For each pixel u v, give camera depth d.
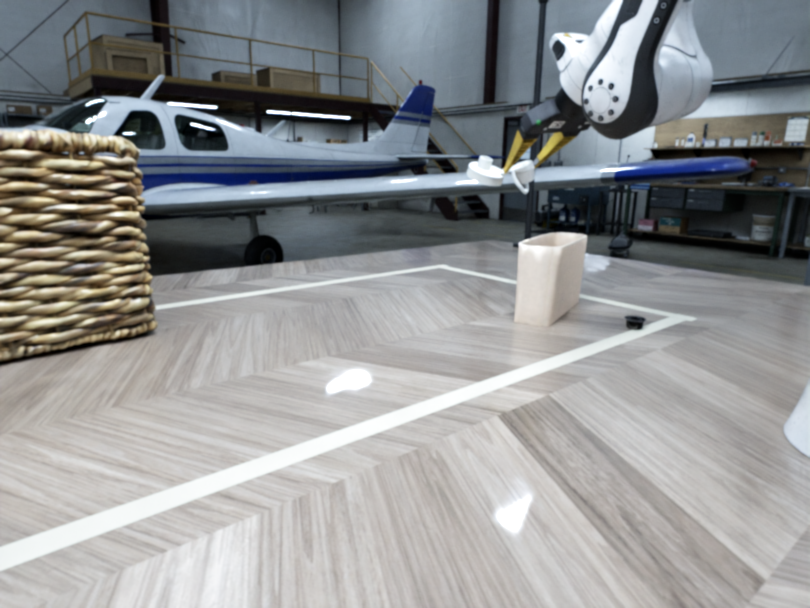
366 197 3.771
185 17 13.535
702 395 0.577
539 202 11.106
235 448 0.455
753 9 8.000
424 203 13.877
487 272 1.233
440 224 10.878
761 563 0.331
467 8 12.230
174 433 0.478
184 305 0.906
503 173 0.993
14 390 0.562
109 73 9.867
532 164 0.982
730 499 0.395
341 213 12.982
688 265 6.635
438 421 0.508
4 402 0.534
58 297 0.657
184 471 0.420
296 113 13.602
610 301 0.980
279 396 0.558
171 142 5.352
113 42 11.488
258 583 0.309
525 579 0.315
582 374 0.631
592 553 0.337
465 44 12.432
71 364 0.636
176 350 0.689
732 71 8.321
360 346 0.715
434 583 0.311
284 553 0.333
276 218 11.535
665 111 0.670
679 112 0.695
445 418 0.515
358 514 0.371
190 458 0.438
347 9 15.727
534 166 1.000
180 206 4.820
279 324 0.808
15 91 11.098
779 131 7.711
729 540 0.352
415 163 9.491
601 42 0.727
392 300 0.963
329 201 4.000
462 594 0.303
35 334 0.646
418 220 11.608
